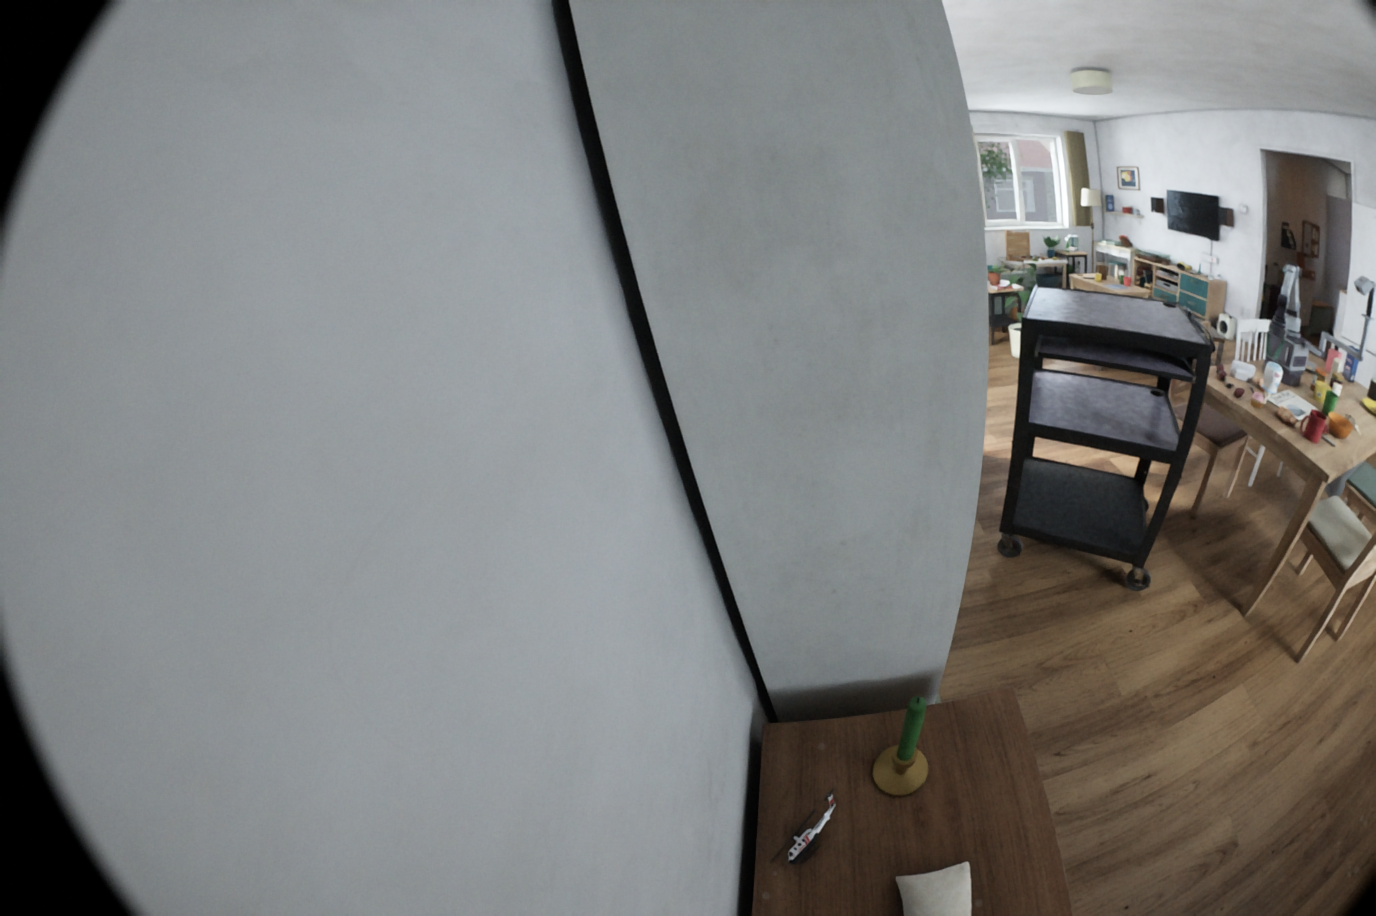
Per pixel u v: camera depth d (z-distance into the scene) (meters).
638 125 0.285
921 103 0.258
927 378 0.377
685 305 0.361
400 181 0.125
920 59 0.238
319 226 0.090
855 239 0.322
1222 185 2.267
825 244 0.327
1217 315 2.947
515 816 0.130
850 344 0.368
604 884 0.162
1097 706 0.950
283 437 0.081
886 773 0.459
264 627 0.063
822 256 0.332
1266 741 0.449
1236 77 0.984
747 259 0.338
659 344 0.380
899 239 0.318
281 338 0.080
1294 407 0.753
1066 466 1.750
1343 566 0.417
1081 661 1.115
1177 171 2.905
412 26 0.104
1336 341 0.546
